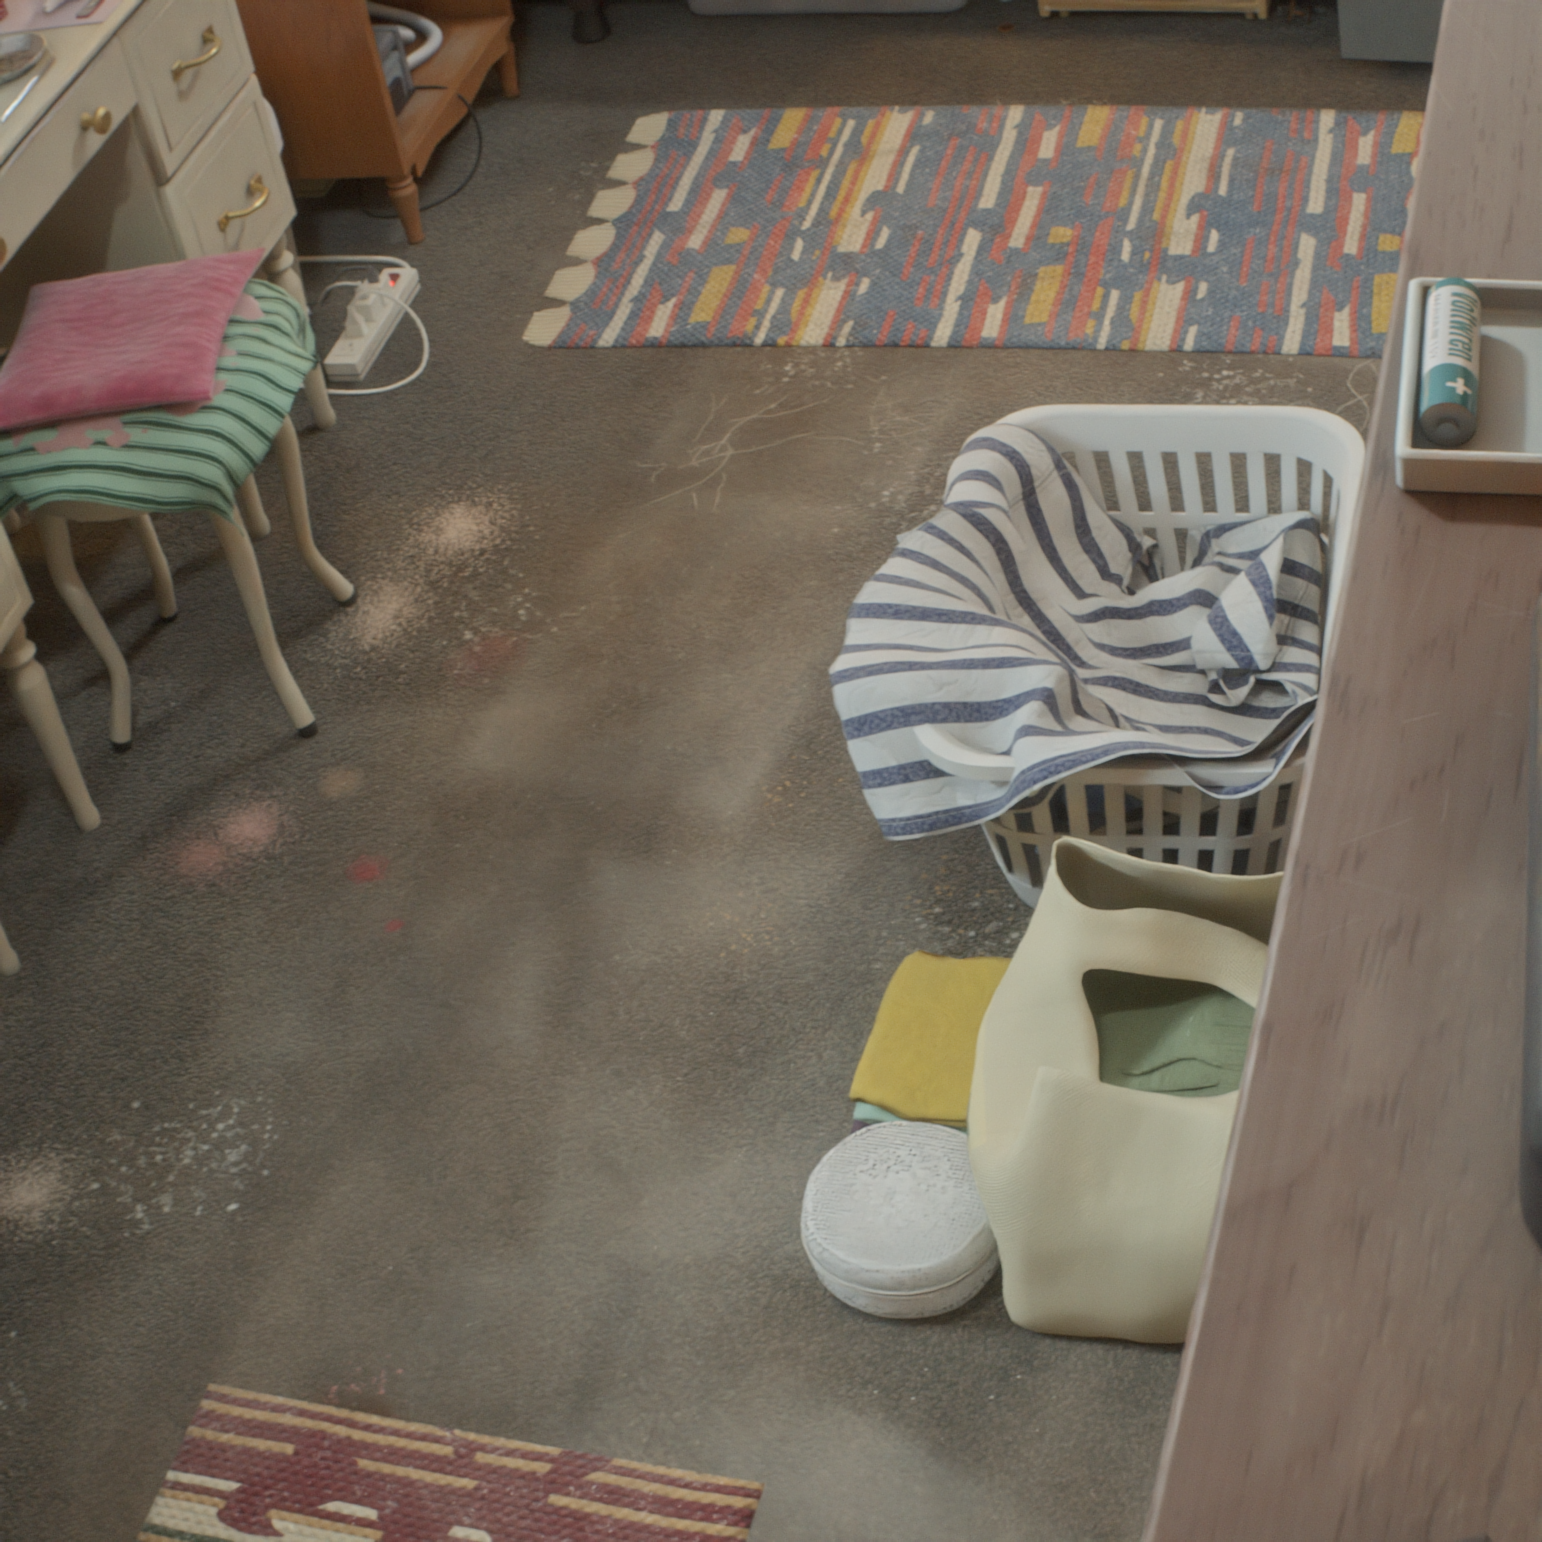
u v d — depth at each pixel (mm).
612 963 2791
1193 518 2925
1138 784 2555
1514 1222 409
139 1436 2474
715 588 3158
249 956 2863
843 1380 2429
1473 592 502
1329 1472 385
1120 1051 2440
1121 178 3628
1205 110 3725
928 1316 2463
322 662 3164
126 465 2733
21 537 3419
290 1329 2536
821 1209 2513
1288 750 2483
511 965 2807
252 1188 2654
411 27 3920
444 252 3723
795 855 2859
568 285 3621
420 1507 2386
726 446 3335
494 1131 2665
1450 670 489
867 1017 2703
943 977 2651
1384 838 464
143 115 2885
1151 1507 386
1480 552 509
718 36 4042
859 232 3611
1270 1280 408
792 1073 2668
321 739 3074
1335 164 3598
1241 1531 381
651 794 2946
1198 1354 401
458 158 3895
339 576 3194
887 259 3559
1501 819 463
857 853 2850
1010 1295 2401
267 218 3182
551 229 3725
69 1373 2531
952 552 2718
